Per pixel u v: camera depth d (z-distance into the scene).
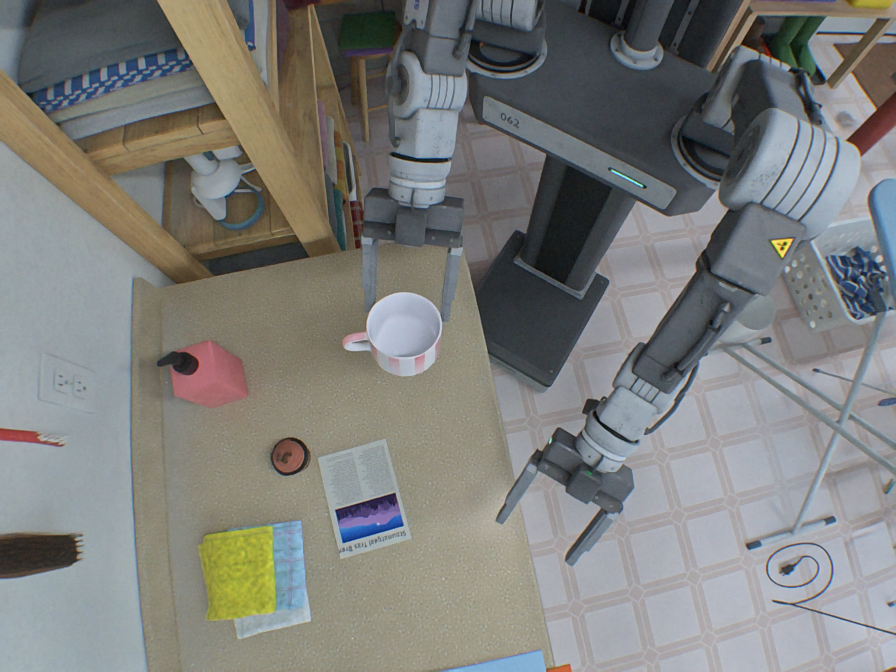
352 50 1.683
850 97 2.252
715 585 1.573
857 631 1.510
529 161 2.080
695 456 1.707
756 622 1.532
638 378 0.511
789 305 1.886
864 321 1.580
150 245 0.863
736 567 1.590
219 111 0.681
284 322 0.899
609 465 0.544
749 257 0.374
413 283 0.923
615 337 1.841
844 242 1.861
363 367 0.874
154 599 0.702
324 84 1.547
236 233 0.979
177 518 0.792
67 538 0.524
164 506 0.794
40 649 0.479
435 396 0.859
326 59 1.454
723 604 1.553
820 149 0.326
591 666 1.500
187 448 0.828
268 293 0.917
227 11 0.500
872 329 1.146
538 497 1.666
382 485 0.811
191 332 0.893
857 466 1.689
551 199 1.255
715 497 1.663
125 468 0.736
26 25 0.601
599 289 1.633
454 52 0.427
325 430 0.840
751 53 0.521
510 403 1.764
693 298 0.419
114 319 0.778
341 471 0.817
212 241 0.974
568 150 0.713
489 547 0.784
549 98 0.688
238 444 0.831
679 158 0.656
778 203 0.352
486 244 1.956
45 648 0.487
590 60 0.713
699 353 0.448
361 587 0.764
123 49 0.560
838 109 2.221
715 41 0.680
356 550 0.779
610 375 1.796
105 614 0.607
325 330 0.895
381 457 0.825
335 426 0.842
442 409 0.852
